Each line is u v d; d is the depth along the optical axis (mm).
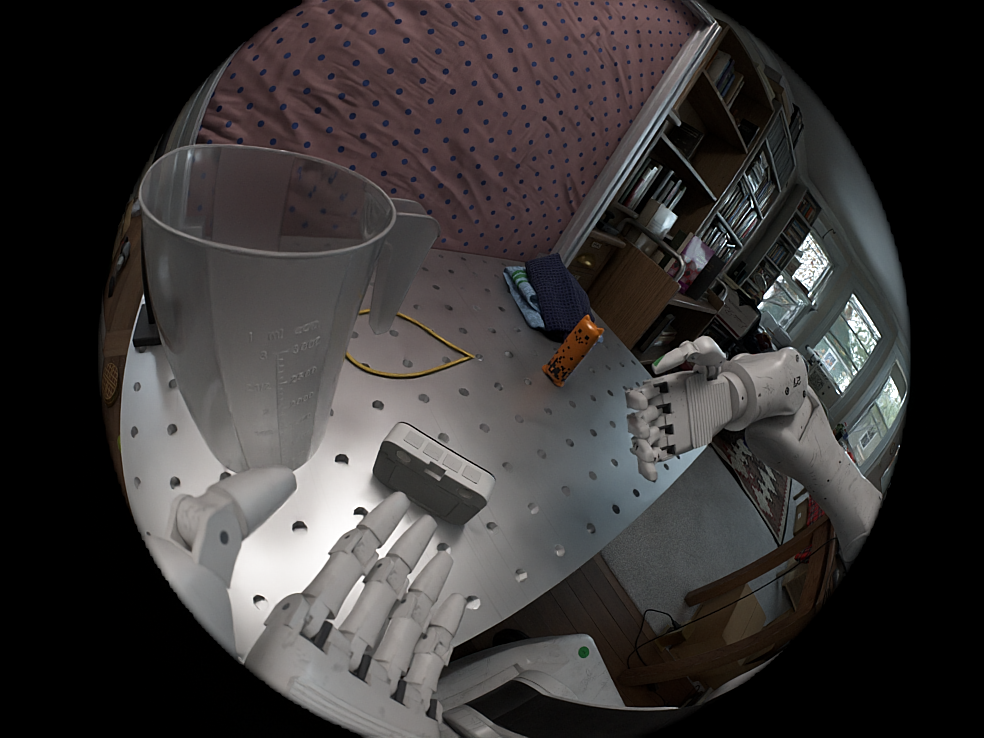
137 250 886
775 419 312
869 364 2516
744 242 2042
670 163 1309
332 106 326
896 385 1828
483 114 449
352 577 97
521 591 244
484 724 272
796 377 281
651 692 676
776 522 1848
